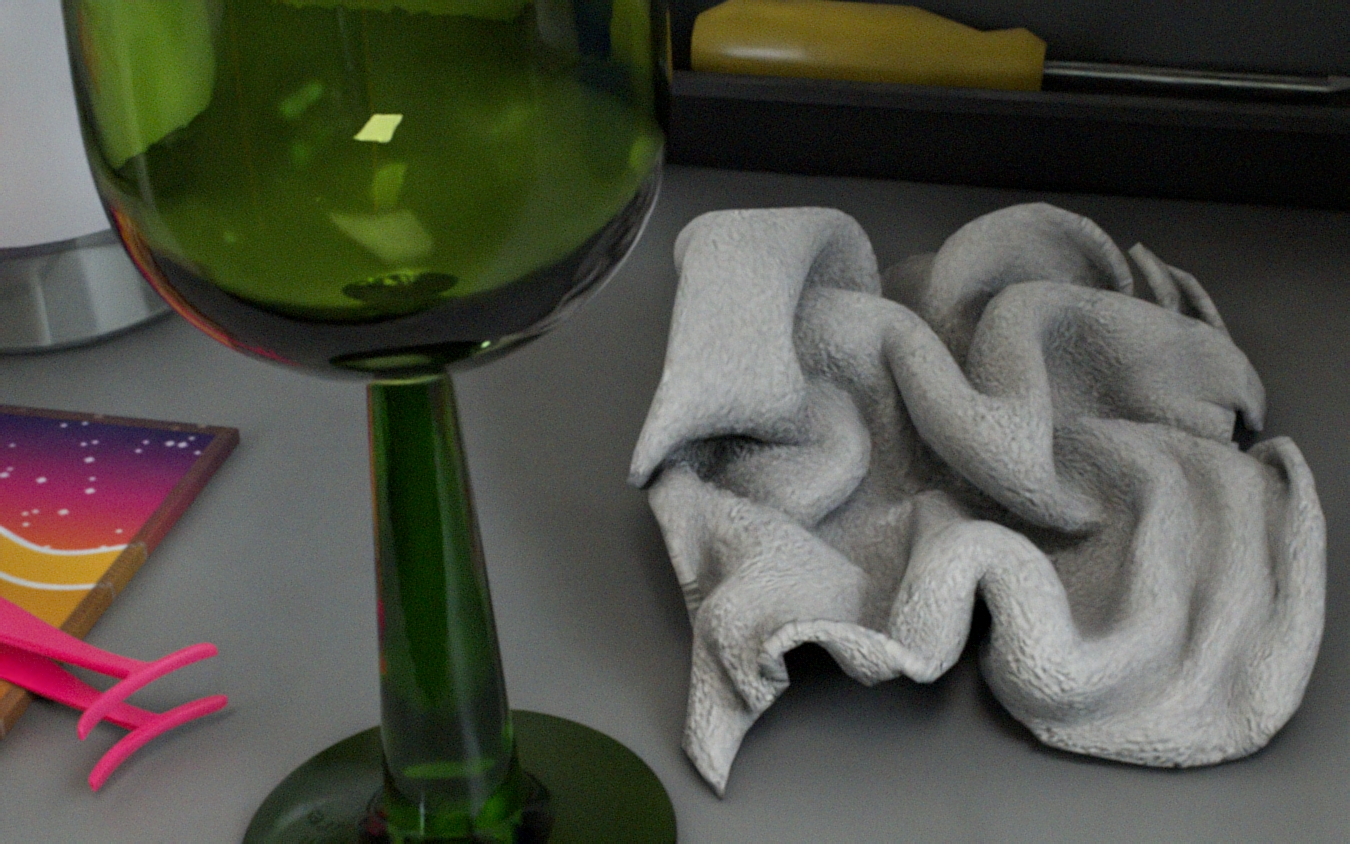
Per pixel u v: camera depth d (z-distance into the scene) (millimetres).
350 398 585
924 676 449
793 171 678
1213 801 449
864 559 503
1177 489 493
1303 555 470
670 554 480
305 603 514
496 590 515
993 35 688
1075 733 456
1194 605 473
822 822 448
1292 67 698
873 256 564
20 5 566
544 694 484
